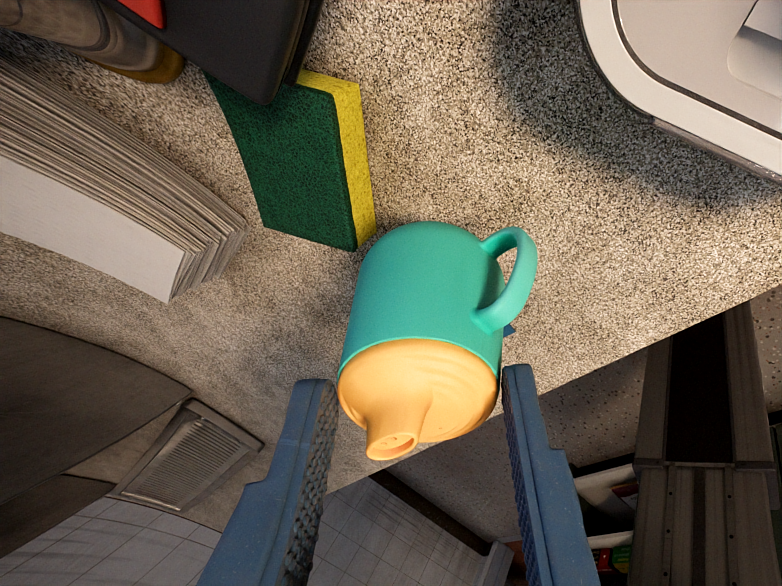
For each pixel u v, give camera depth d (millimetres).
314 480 136
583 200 247
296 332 418
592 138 224
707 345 877
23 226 318
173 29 148
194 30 147
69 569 1941
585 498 2078
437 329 158
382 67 233
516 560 3156
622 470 1843
